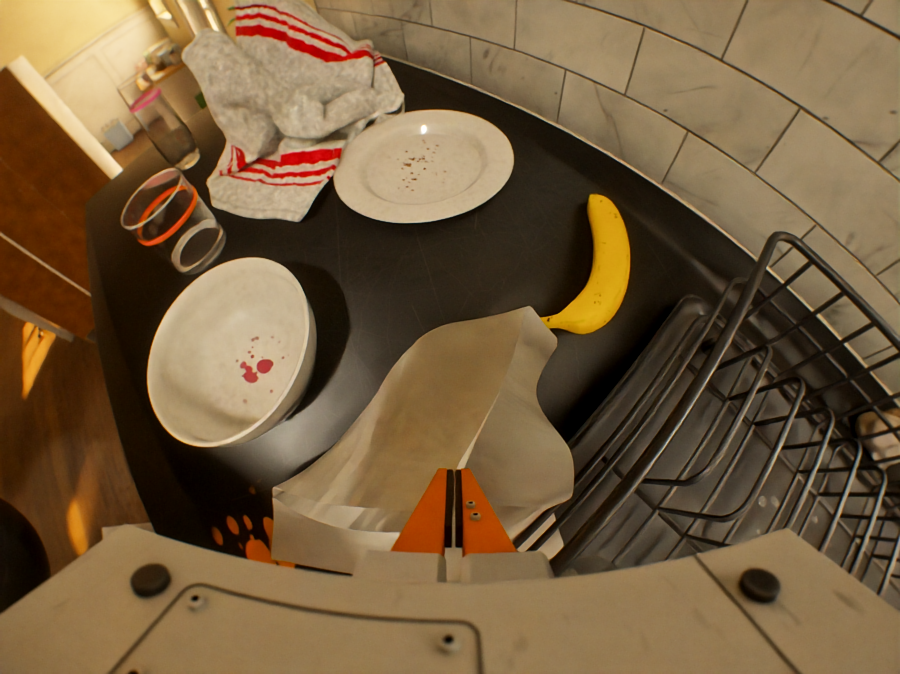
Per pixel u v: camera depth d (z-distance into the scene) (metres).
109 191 0.462
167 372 0.236
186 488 0.240
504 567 0.055
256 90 0.310
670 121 0.272
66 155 0.867
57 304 1.158
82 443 1.200
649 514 0.205
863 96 0.122
